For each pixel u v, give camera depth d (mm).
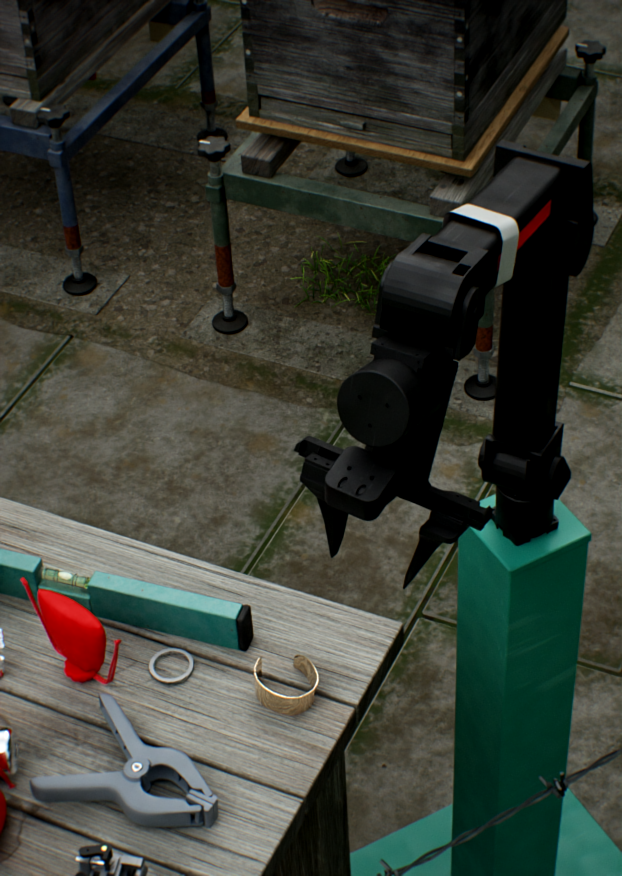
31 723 1709
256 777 1651
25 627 1803
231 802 1630
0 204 3792
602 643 2803
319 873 1990
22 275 3587
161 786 1647
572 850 2498
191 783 1613
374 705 2731
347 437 3188
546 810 2147
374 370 1339
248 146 3176
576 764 2627
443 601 2886
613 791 2586
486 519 1436
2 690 1748
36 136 3327
